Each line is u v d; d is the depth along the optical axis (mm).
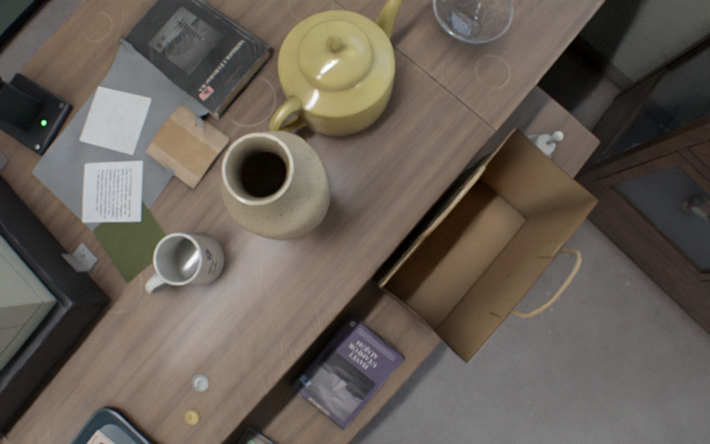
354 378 864
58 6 1705
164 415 645
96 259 668
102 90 700
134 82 695
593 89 1646
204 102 666
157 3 686
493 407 1524
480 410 1524
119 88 700
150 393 649
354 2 713
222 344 656
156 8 685
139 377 651
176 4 685
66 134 692
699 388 1521
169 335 658
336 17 602
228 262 669
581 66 1657
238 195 395
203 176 684
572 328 1551
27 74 706
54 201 682
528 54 702
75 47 710
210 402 647
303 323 659
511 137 661
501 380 1535
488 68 699
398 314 890
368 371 865
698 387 1521
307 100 591
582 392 1526
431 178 681
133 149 688
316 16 606
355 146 687
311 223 484
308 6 713
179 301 664
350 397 860
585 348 1543
